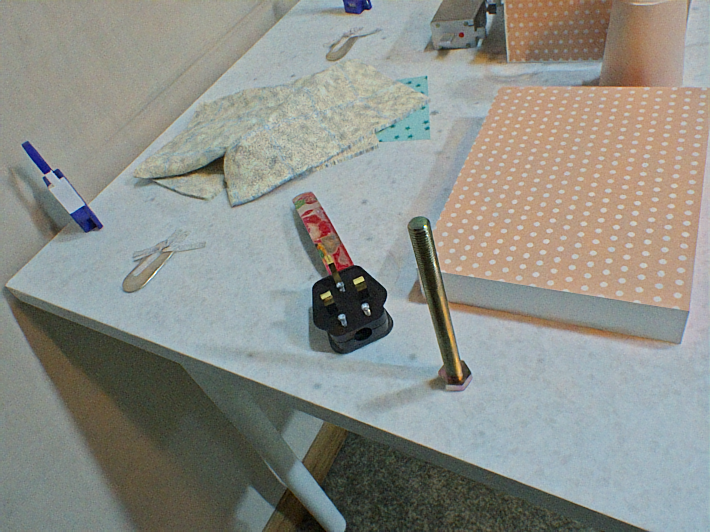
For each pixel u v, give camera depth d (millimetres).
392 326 367
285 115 506
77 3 534
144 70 609
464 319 361
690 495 264
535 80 512
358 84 558
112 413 664
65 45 532
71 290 482
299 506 1064
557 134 409
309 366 367
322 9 735
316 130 515
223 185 523
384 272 404
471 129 488
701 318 320
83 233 534
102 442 661
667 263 314
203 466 823
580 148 393
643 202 347
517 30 515
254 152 494
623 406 299
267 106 553
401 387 340
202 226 494
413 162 479
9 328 541
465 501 1030
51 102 532
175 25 631
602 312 320
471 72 547
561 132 409
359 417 334
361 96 551
